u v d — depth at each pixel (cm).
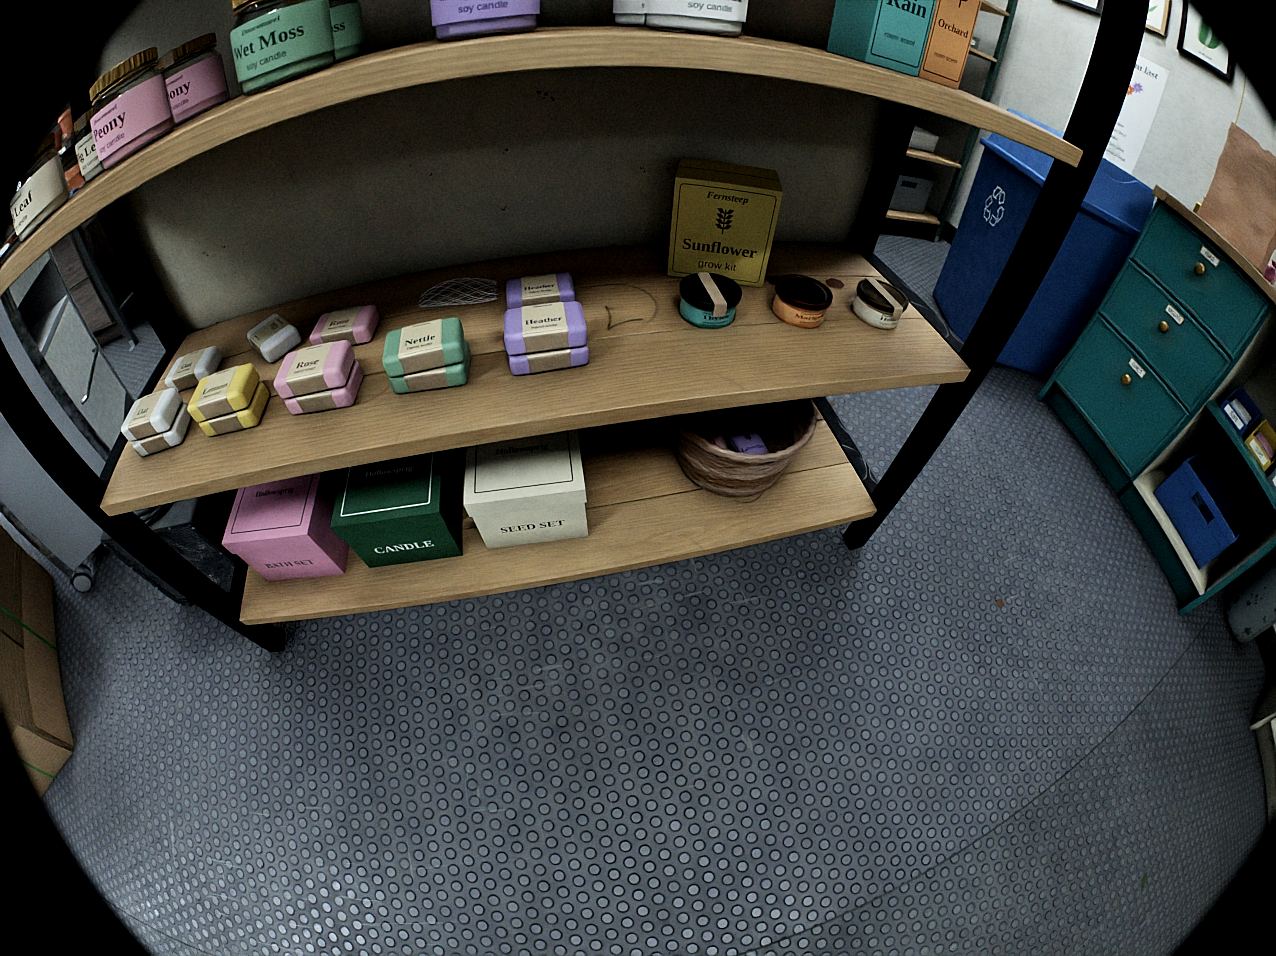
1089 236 103.3
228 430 42.9
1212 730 65.3
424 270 65.8
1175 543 92.3
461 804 64.4
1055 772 68.0
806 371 55.1
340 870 52.8
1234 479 89.9
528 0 23.3
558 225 66.7
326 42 21.3
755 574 95.7
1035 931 46.9
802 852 63.0
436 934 49.4
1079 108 30.7
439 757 68.9
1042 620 90.3
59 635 59.1
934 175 217.3
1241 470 90.8
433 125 49.4
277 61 19.1
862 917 55.0
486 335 55.6
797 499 88.2
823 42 50.4
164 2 16.3
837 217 76.1
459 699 75.7
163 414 38.3
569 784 68.8
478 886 56.1
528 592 89.9
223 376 41.5
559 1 40.9
